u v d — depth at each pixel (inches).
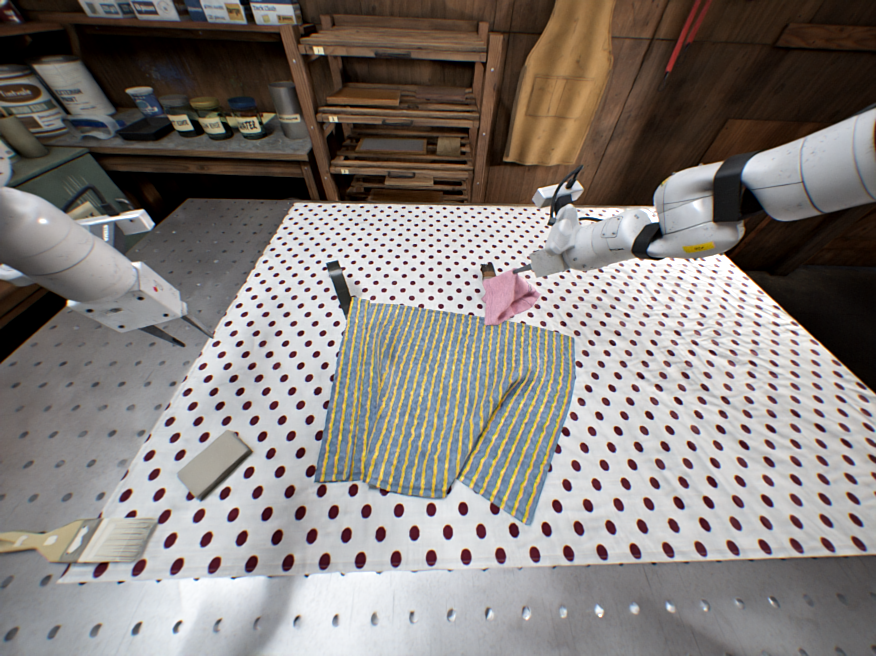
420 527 17.73
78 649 14.14
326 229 38.54
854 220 70.28
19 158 38.92
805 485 19.97
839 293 79.75
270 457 20.04
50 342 25.62
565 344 27.07
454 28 46.01
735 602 16.34
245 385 23.50
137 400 22.42
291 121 45.05
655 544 17.55
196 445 20.39
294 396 23.02
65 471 19.11
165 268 32.50
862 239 79.12
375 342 26.34
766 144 59.14
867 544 17.89
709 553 17.35
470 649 14.55
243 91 53.35
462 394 23.41
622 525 18.12
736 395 24.33
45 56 46.97
